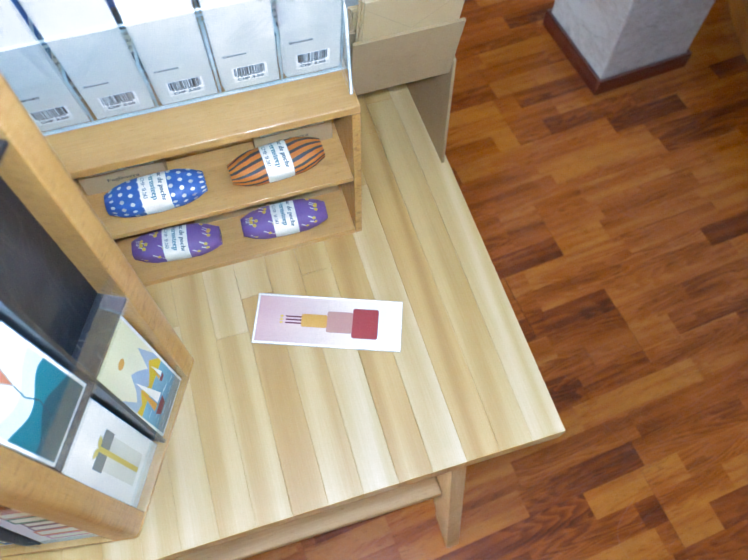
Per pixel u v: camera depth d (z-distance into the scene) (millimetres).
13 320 451
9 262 467
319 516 1350
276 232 891
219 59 646
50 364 508
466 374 837
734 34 2256
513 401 822
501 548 1519
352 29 756
